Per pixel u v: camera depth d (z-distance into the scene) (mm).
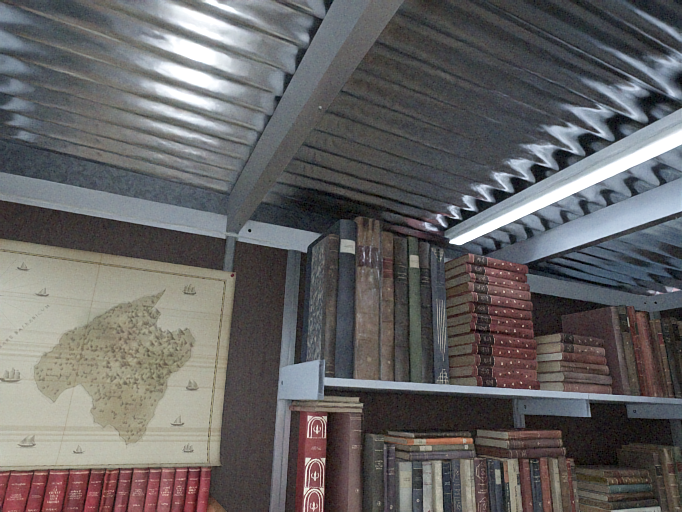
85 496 1000
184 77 945
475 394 1323
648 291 2165
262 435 1261
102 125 1144
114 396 1123
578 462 1712
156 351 1198
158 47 861
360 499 1089
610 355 1589
